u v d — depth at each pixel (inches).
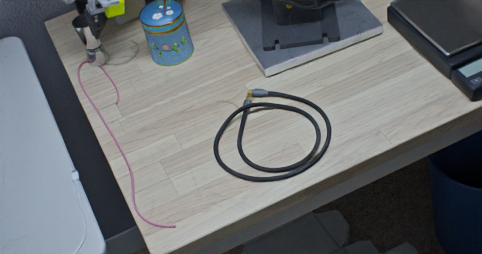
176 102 50.44
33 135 50.39
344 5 53.56
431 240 74.79
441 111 46.15
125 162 47.33
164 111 50.01
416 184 79.86
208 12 56.81
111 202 74.27
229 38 54.26
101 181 72.13
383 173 48.37
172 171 46.18
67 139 67.55
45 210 45.60
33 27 59.72
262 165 45.38
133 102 51.11
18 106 52.70
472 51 47.29
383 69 49.53
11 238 44.49
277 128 47.32
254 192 44.03
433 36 48.29
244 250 77.03
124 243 77.97
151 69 53.22
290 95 48.77
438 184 66.97
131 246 78.67
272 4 54.35
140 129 49.18
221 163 45.62
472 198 64.62
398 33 51.77
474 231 67.93
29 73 55.07
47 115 51.56
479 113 46.39
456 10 49.70
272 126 47.51
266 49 51.31
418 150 48.47
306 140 46.23
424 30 48.82
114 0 49.28
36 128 50.82
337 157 44.89
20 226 45.03
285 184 44.08
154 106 50.51
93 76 53.69
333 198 47.75
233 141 47.13
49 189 46.75
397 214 77.58
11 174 48.17
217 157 46.01
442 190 66.85
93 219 44.56
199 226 42.94
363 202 79.31
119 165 47.24
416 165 81.63
